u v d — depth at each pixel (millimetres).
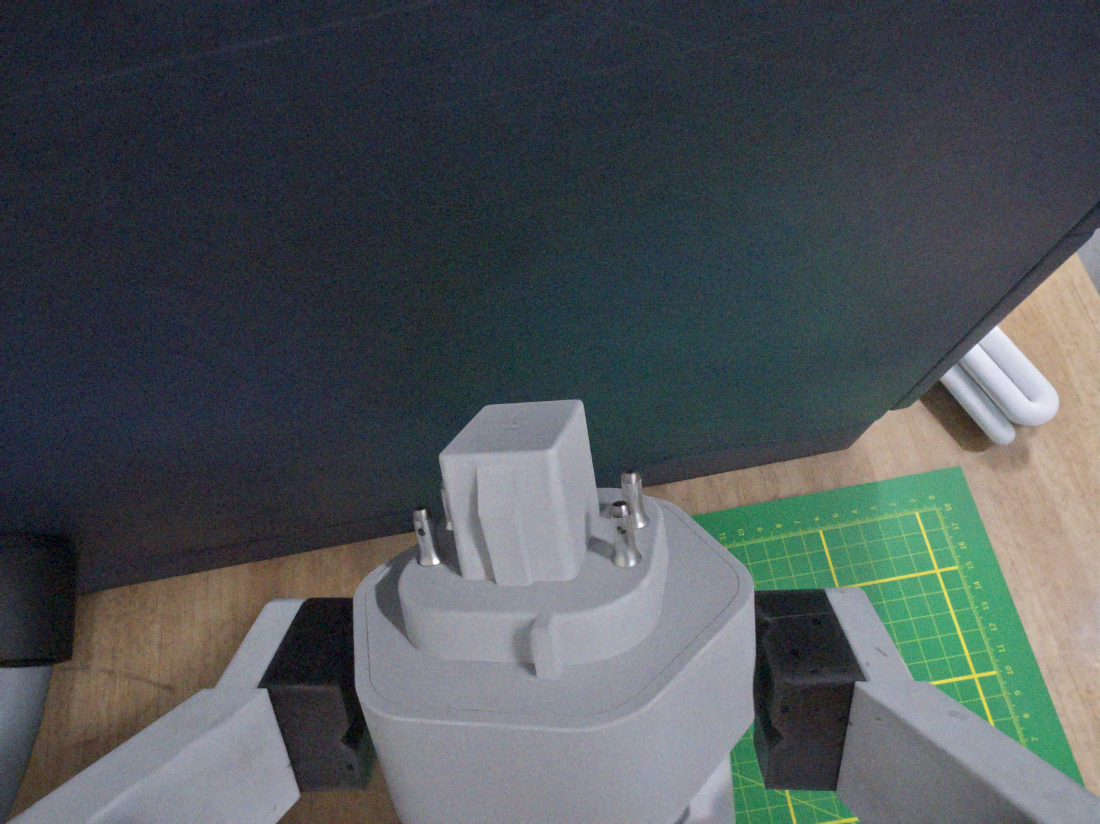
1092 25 115
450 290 159
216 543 339
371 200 126
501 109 111
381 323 168
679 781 68
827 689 74
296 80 100
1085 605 337
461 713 64
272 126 107
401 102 106
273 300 151
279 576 391
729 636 71
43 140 102
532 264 155
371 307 160
